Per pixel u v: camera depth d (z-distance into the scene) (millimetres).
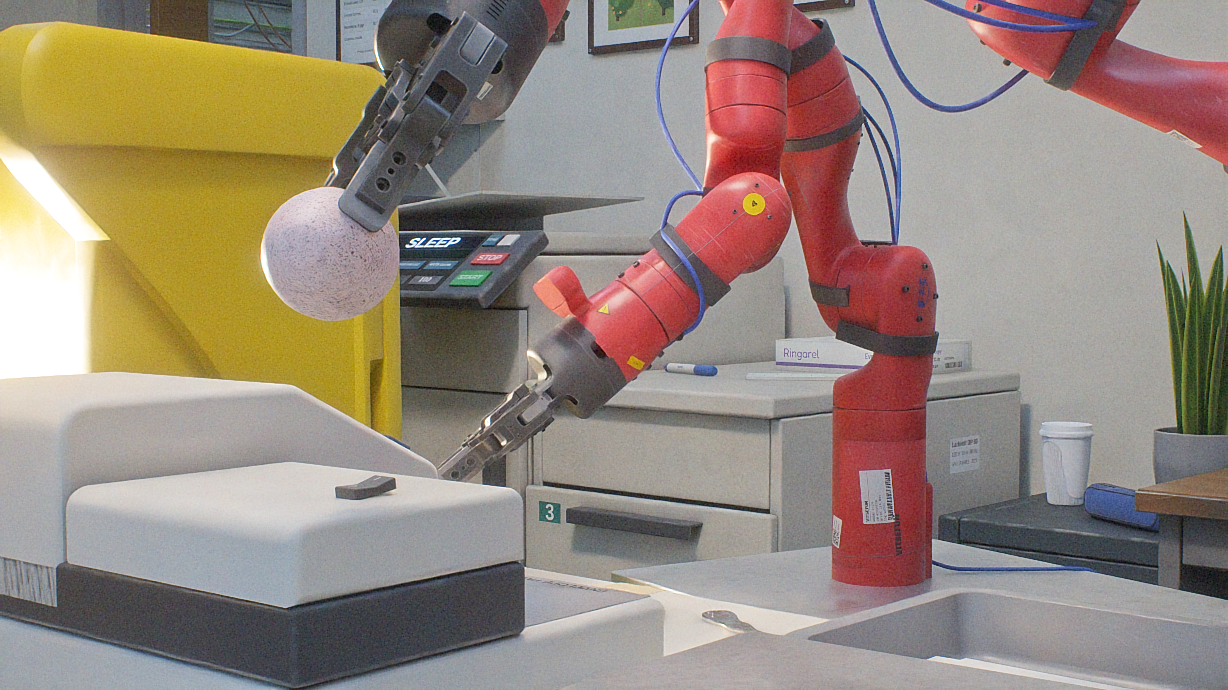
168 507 838
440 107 728
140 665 852
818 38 1528
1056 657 1050
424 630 836
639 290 1366
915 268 1623
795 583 1651
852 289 1631
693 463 2646
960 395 2922
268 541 782
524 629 904
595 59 3841
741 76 1414
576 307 1364
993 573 1703
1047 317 3116
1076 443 2849
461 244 2892
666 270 1371
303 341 2216
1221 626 989
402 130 730
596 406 1366
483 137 4095
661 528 2622
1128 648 1022
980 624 1086
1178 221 2943
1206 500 2139
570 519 2752
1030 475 3152
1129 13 1026
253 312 2123
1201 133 1031
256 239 2125
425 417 3029
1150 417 2991
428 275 2843
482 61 744
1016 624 1072
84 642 886
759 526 2537
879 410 1627
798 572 1709
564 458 2833
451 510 848
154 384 1013
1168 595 1592
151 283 1957
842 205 1637
